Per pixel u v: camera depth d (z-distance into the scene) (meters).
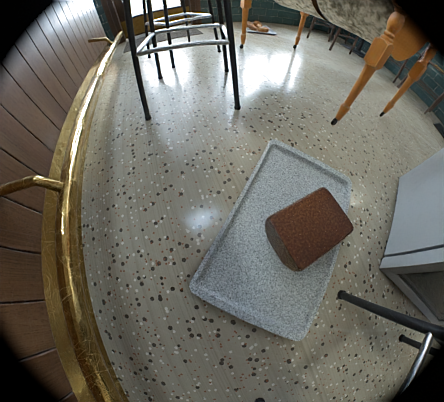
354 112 0.650
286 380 0.262
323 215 0.335
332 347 0.290
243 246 0.404
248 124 0.570
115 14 0.879
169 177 0.482
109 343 0.291
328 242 0.307
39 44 0.206
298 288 0.360
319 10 0.425
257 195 0.457
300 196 0.457
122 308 0.335
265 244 0.405
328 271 0.360
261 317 0.327
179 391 0.250
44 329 0.154
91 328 0.171
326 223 0.326
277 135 0.551
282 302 0.348
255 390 0.254
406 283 0.291
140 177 0.482
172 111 0.603
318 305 0.325
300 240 0.314
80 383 0.150
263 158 0.486
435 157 0.293
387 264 0.329
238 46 0.934
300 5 0.466
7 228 0.157
